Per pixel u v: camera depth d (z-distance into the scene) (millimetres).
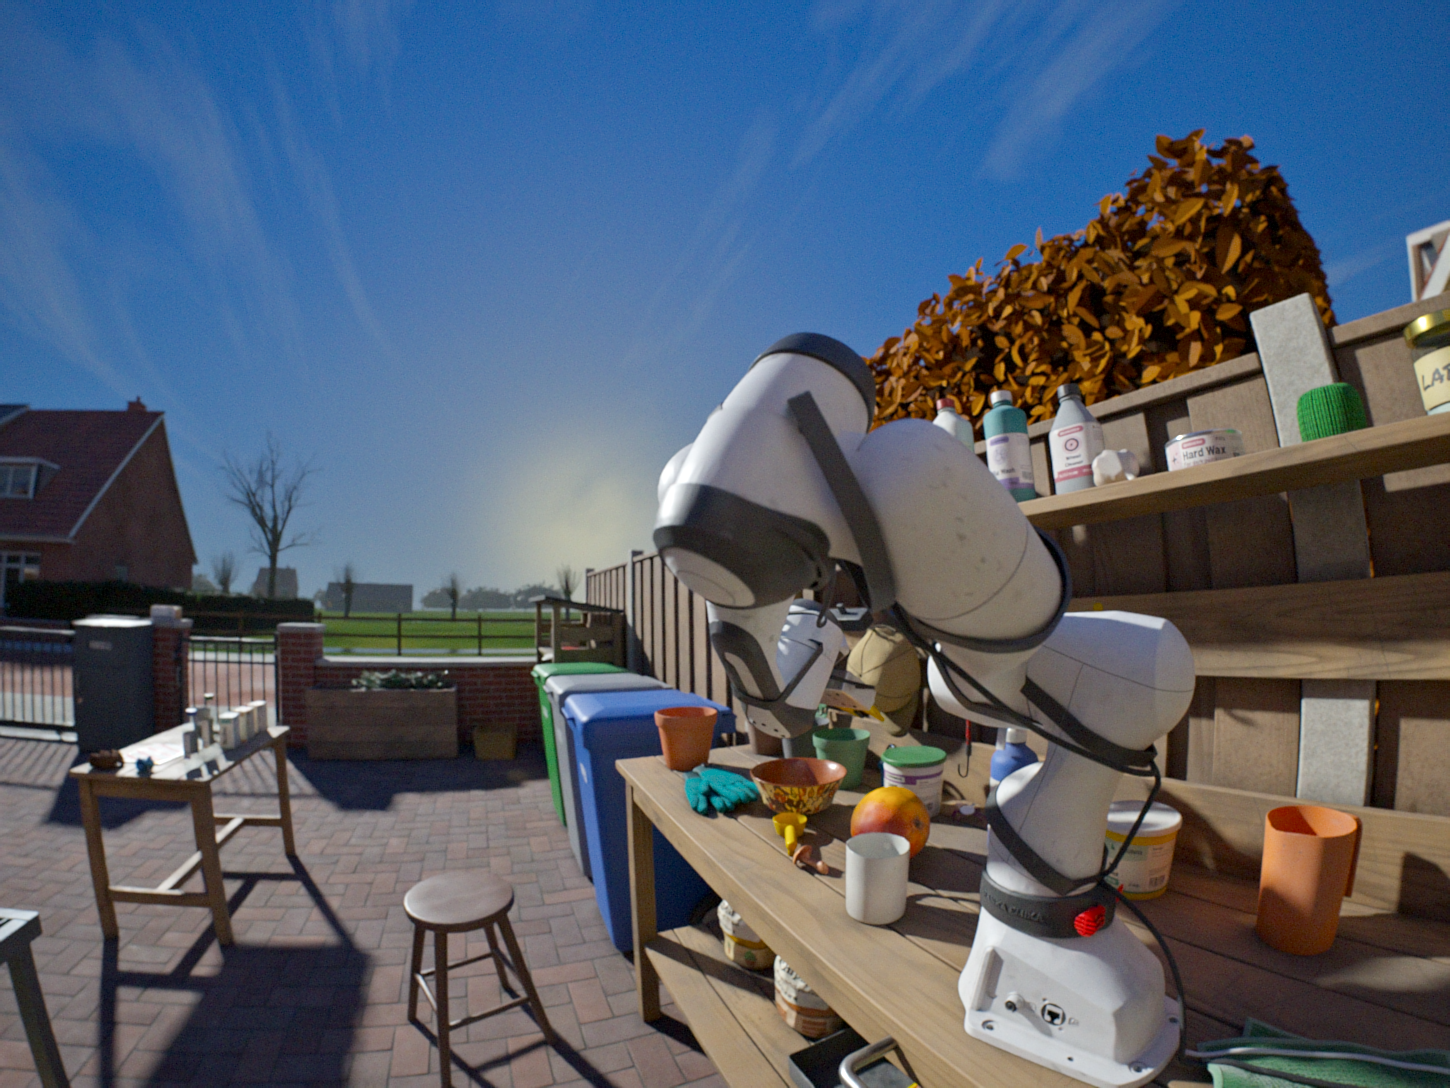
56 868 1237
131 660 2833
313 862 1919
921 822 715
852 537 327
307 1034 954
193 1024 842
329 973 1228
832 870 729
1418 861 296
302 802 2580
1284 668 481
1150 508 633
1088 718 362
